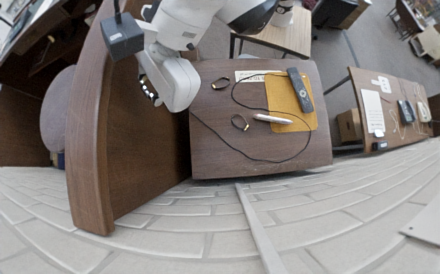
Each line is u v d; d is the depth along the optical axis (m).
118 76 0.273
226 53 1.641
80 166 0.171
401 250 0.064
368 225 0.138
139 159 0.355
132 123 0.334
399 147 0.906
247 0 0.212
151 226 0.232
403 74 1.657
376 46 1.712
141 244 0.168
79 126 0.178
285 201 0.332
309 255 0.129
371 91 0.809
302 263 0.116
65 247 0.107
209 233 0.219
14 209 0.118
